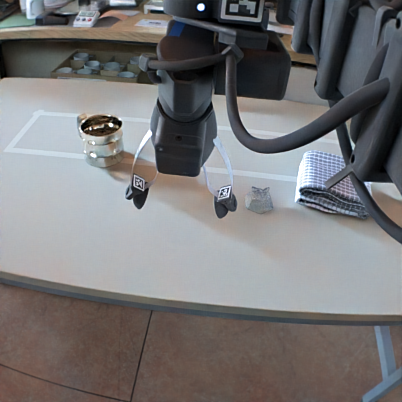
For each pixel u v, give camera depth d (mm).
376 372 1193
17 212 720
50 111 1037
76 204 756
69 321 1267
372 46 118
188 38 260
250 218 772
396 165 103
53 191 779
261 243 722
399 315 612
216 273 658
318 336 1313
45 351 1160
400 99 94
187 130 304
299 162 944
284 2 225
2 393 992
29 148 890
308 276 669
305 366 1216
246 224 758
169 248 692
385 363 1011
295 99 1297
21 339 1177
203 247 702
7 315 1240
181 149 301
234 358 1227
